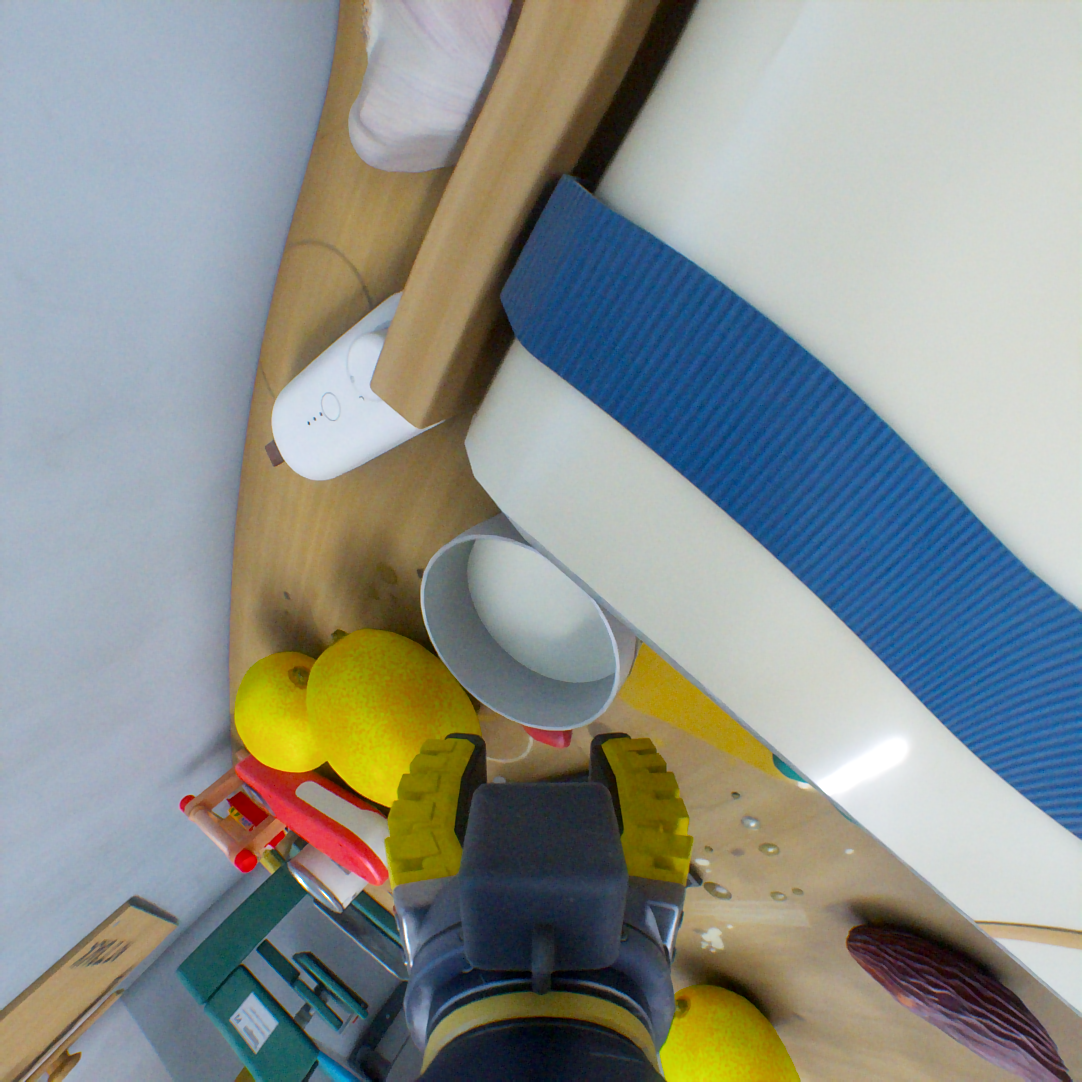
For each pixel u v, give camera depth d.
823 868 0.197
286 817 0.414
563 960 0.063
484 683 0.188
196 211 0.160
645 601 0.087
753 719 0.086
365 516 0.248
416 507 0.228
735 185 0.054
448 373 0.107
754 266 0.058
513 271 0.085
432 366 0.106
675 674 0.194
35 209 0.125
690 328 0.064
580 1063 0.052
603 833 0.070
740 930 0.247
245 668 0.425
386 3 0.094
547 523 0.091
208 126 0.143
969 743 0.064
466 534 0.156
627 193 0.064
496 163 0.081
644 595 0.087
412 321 0.104
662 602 0.086
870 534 0.062
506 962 0.063
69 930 0.545
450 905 0.085
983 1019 0.162
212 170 0.153
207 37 0.129
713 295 0.061
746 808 0.206
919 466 0.055
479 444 0.096
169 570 0.294
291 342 0.226
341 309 0.203
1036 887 0.070
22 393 0.151
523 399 0.085
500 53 0.096
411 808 0.128
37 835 0.343
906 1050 0.220
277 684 0.282
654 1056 0.063
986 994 0.166
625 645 0.148
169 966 1.281
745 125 0.050
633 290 0.065
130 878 0.592
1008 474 0.051
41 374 0.152
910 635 0.064
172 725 0.423
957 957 0.177
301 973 1.406
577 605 0.175
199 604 0.348
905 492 0.058
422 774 0.146
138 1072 1.166
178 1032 1.218
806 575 0.069
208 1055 1.216
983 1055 0.163
